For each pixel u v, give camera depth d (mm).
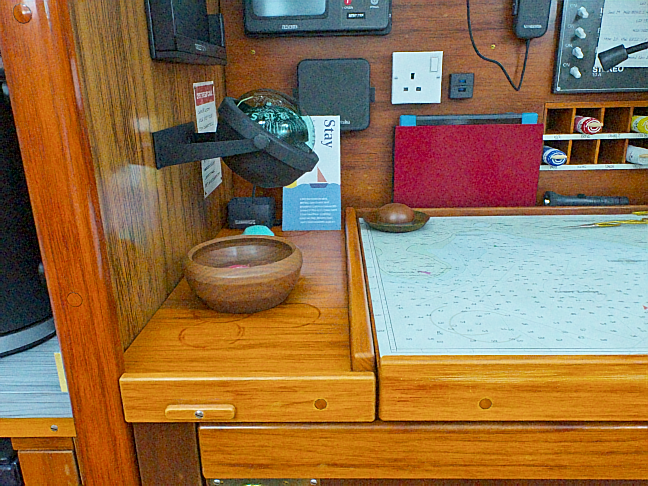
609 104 937
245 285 530
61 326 417
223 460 462
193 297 610
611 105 938
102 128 452
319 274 674
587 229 846
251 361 467
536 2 858
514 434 447
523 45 912
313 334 515
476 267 686
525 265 689
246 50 925
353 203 1005
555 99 939
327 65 891
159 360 472
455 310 560
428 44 915
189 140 695
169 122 630
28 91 362
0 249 500
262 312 566
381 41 915
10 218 504
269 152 587
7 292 511
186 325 539
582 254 728
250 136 582
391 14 891
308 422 455
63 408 468
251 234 717
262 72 936
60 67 360
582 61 905
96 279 408
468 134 930
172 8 554
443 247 769
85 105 422
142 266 539
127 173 503
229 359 471
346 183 994
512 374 426
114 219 473
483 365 424
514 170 948
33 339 538
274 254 642
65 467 503
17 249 513
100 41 450
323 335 512
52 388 468
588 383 427
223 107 605
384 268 688
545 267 681
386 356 433
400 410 439
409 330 517
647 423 446
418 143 937
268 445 456
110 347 429
